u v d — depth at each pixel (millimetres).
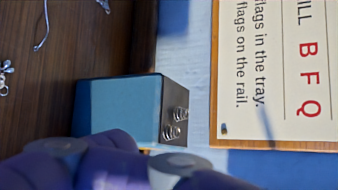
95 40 332
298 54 300
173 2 394
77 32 307
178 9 388
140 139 252
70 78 295
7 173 72
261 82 312
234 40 334
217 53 341
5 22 235
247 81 318
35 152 86
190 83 360
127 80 270
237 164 316
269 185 299
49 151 89
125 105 266
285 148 290
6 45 235
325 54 289
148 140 248
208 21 365
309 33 300
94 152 92
